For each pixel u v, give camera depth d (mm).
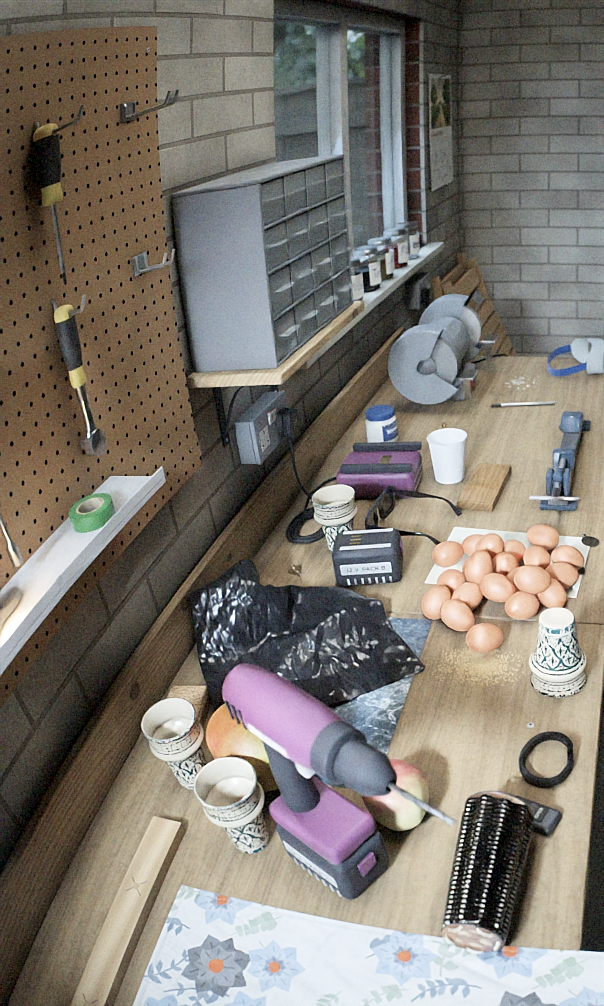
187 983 648
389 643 1149
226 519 1293
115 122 759
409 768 865
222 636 1104
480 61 2522
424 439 1761
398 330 2178
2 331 639
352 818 765
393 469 1489
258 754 836
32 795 727
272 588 1151
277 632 1158
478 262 2966
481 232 2899
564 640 1040
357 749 639
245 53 1079
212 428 1219
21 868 646
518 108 2625
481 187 2800
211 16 931
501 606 1247
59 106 634
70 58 619
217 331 1088
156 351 983
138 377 944
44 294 705
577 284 3000
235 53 1046
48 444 755
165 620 1041
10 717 702
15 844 675
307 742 643
